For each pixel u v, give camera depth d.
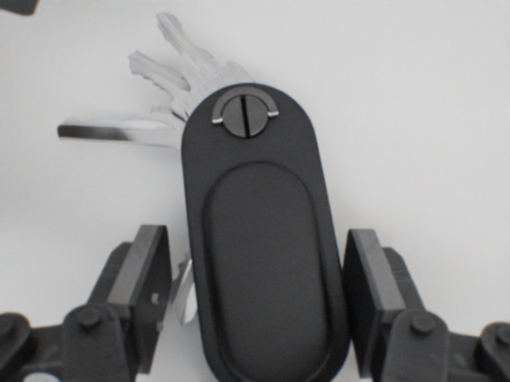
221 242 0.112
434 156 0.148
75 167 0.147
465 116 0.154
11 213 0.141
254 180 0.116
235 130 0.123
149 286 0.101
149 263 0.102
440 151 0.149
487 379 0.074
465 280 0.135
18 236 0.139
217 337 0.109
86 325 0.079
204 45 0.161
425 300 0.134
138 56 0.142
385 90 0.156
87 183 0.145
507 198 0.144
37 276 0.135
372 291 0.094
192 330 0.131
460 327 0.131
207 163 0.123
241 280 0.109
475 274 0.136
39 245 0.138
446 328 0.080
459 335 0.085
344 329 0.109
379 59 0.160
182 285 0.126
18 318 0.080
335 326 0.110
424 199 0.144
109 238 0.139
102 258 0.137
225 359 0.104
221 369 0.106
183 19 0.165
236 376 0.106
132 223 0.141
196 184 0.121
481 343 0.076
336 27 0.165
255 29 0.164
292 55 0.160
